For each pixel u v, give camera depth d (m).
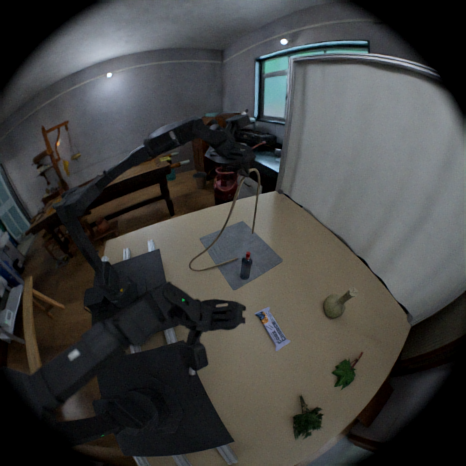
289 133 0.806
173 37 1.009
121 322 0.119
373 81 0.222
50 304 0.845
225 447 0.140
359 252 0.640
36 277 1.185
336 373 0.282
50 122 1.124
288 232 0.800
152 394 0.236
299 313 0.483
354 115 0.403
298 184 0.941
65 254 1.533
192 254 0.705
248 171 0.396
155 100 2.056
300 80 0.535
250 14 0.546
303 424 0.181
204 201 2.404
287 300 0.527
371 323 0.385
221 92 2.432
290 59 0.453
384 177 0.409
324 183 0.753
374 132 0.367
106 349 0.102
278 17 0.522
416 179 0.267
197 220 0.887
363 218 0.584
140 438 0.124
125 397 0.191
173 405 0.235
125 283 0.457
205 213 0.934
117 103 1.738
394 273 0.445
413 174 0.274
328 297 0.483
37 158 1.268
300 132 0.753
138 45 0.958
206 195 2.543
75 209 0.207
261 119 2.090
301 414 0.203
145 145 0.228
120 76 1.384
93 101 1.444
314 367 0.328
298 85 0.568
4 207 1.029
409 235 0.350
